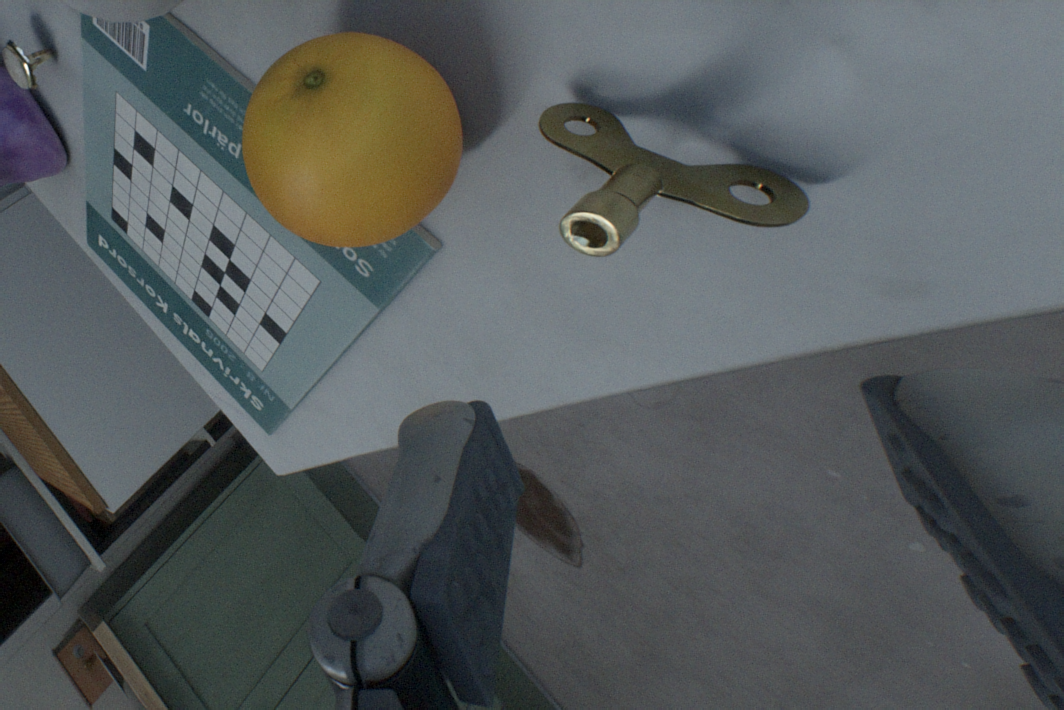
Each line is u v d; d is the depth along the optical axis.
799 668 1.332
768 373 1.023
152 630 1.928
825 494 1.078
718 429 1.139
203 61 0.295
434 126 0.185
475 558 0.085
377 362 0.338
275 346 0.405
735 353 0.198
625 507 1.406
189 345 0.516
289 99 0.187
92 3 0.221
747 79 0.158
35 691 2.299
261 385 0.455
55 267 1.394
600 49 0.175
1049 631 0.056
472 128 0.217
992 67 0.134
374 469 2.155
